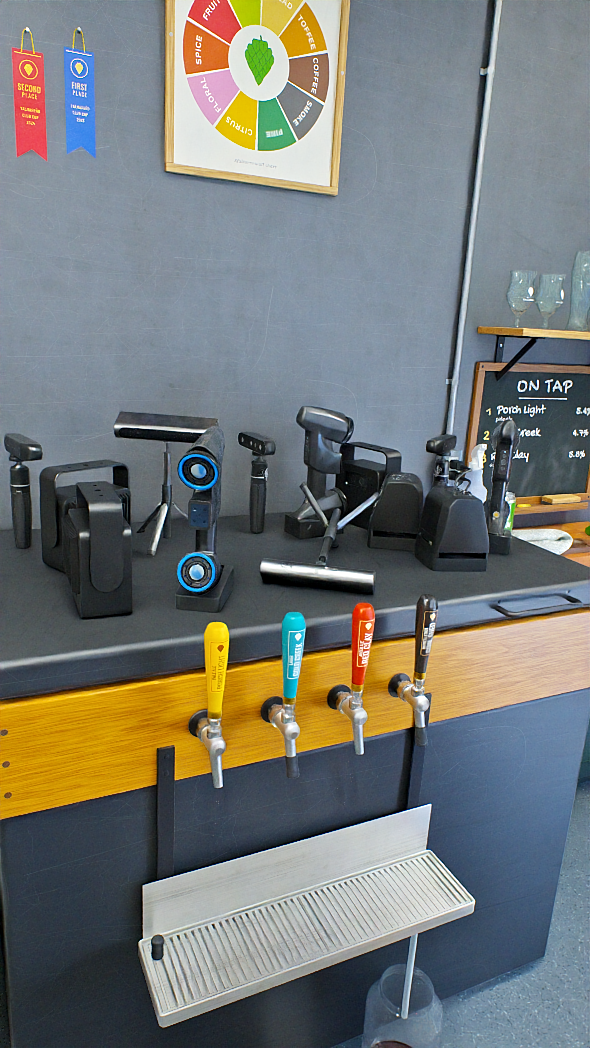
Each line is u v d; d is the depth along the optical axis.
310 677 1.213
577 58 1.975
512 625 1.388
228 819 1.228
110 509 1.095
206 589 1.168
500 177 1.973
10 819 1.058
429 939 1.550
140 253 1.629
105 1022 1.234
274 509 1.954
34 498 1.676
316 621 1.195
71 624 1.120
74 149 1.513
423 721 1.242
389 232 1.876
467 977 1.646
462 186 1.931
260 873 1.267
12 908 1.098
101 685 1.075
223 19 1.565
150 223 1.621
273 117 1.667
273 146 1.684
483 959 1.654
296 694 1.210
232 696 1.157
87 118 1.506
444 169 1.895
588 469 2.412
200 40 1.557
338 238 1.821
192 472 1.130
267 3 1.595
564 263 2.146
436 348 2.035
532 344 2.003
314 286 1.828
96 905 1.161
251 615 1.193
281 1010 1.413
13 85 1.440
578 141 2.050
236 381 1.809
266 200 1.718
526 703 1.478
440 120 1.852
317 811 1.311
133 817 1.146
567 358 2.251
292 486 1.958
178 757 1.144
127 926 1.199
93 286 1.605
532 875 1.646
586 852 2.180
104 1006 1.224
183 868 1.216
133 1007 1.251
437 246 1.948
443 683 1.350
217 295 1.729
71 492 1.319
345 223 1.818
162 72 1.548
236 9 1.571
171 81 1.546
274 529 1.693
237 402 1.825
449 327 2.035
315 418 1.582
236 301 1.753
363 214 1.832
